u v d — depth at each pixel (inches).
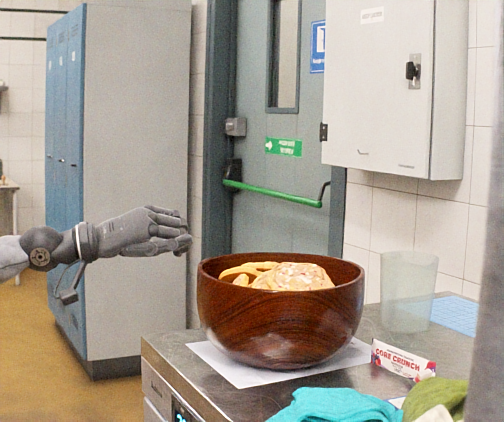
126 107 115.61
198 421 36.39
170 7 117.01
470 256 63.03
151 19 115.63
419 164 61.66
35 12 200.13
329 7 73.84
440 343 45.13
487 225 17.49
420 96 61.09
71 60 117.55
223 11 115.07
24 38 199.65
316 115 94.60
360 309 40.11
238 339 38.05
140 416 105.17
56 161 132.02
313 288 38.32
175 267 123.93
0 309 158.95
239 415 33.54
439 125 61.19
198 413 36.70
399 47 63.41
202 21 119.49
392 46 64.36
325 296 37.41
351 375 39.34
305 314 37.09
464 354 42.81
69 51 119.16
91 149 113.55
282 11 140.38
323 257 46.25
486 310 17.54
